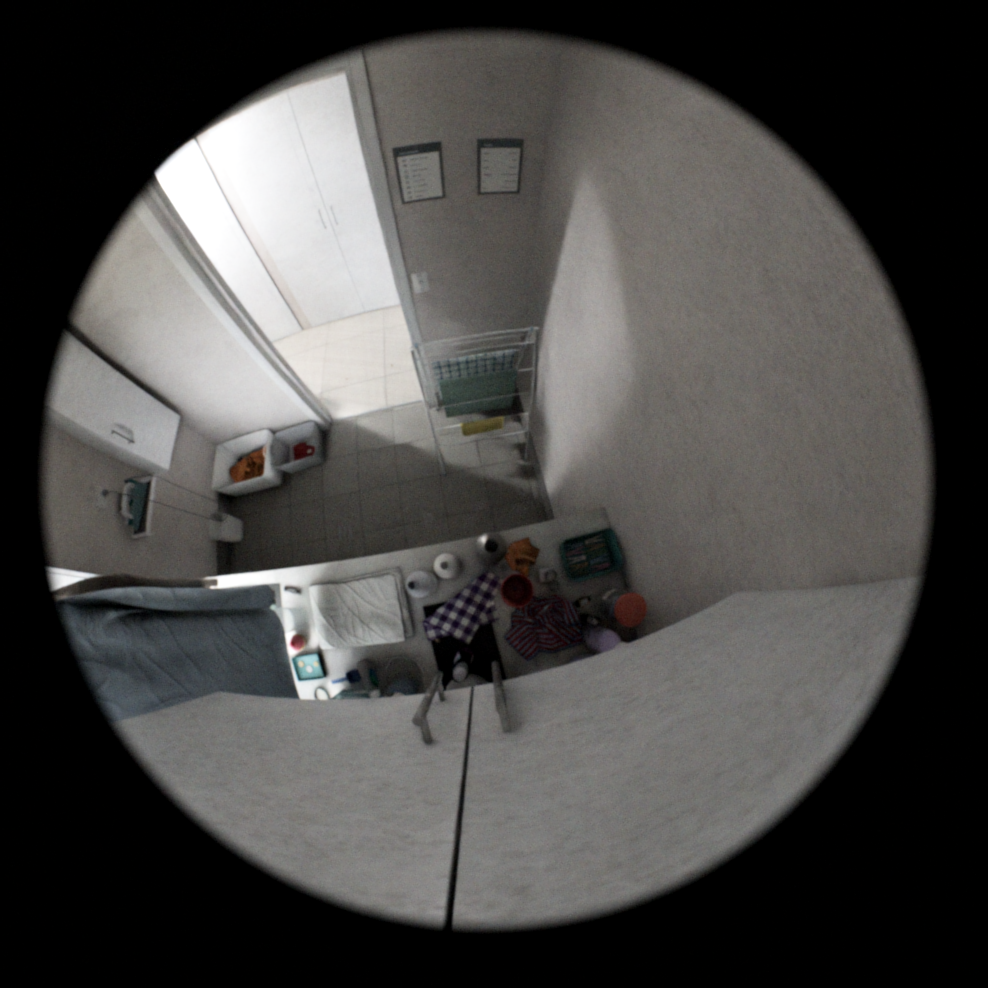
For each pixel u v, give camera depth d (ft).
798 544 1.054
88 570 2.064
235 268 5.324
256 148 2.830
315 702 1.251
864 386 0.588
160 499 4.083
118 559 2.765
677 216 1.267
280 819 0.349
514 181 2.673
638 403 2.445
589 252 2.436
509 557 3.342
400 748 0.794
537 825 0.376
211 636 1.580
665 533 2.374
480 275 4.118
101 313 1.812
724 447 1.555
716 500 1.700
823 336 0.722
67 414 1.678
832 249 0.500
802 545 1.027
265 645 2.189
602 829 0.320
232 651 1.771
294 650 2.804
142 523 3.262
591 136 1.544
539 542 3.417
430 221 3.073
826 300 0.640
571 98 1.420
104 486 2.677
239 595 1.921
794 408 0.992
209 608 1.572
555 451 5.155
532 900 0.184
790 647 0.636
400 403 7.416
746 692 0.564
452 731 0.903
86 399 2.035
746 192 0.747
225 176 3.055
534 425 6.187
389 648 3.000
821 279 0.620
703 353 1.540
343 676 2.858
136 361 2.940
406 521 6.465
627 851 0.244
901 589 0.400
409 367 7.796
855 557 0.702
